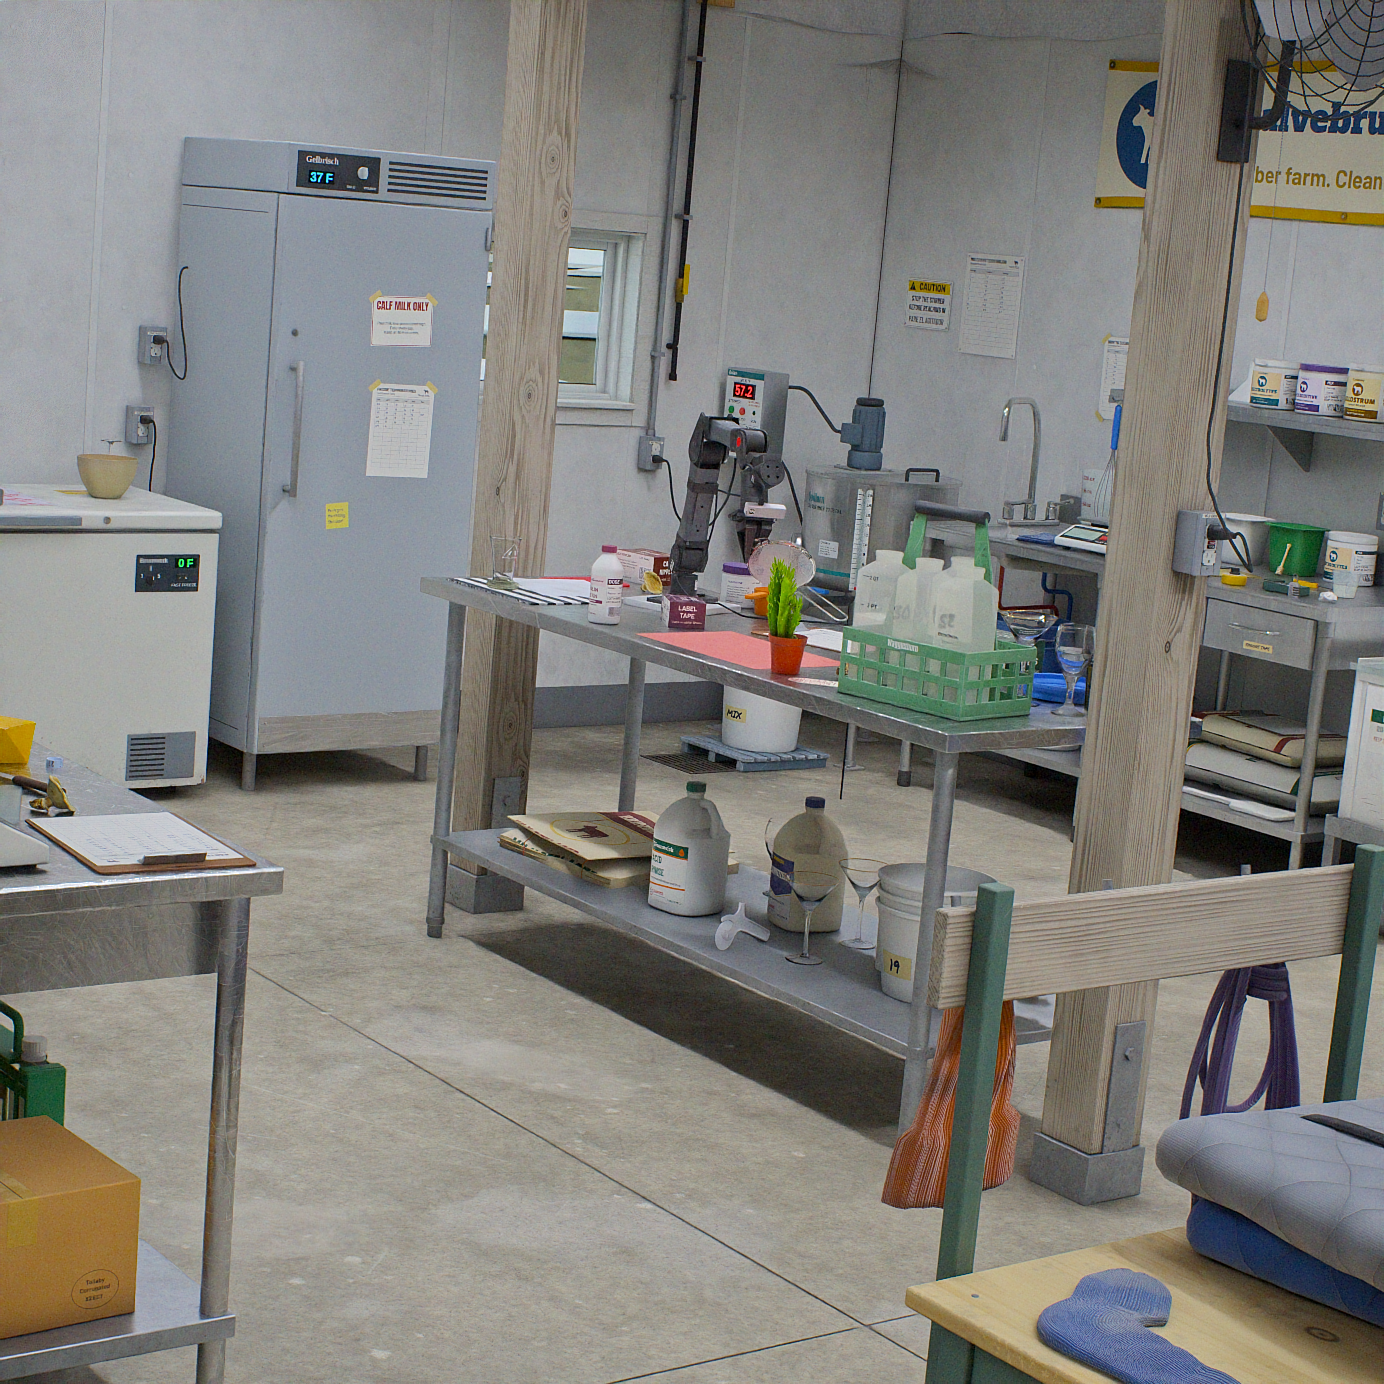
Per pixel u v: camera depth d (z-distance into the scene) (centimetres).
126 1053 559.9
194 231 824.3
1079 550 848.6
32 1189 367.2
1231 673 876.0
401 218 799.6
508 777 693.9
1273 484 858.9
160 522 774.1
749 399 956.9
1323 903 267.5
